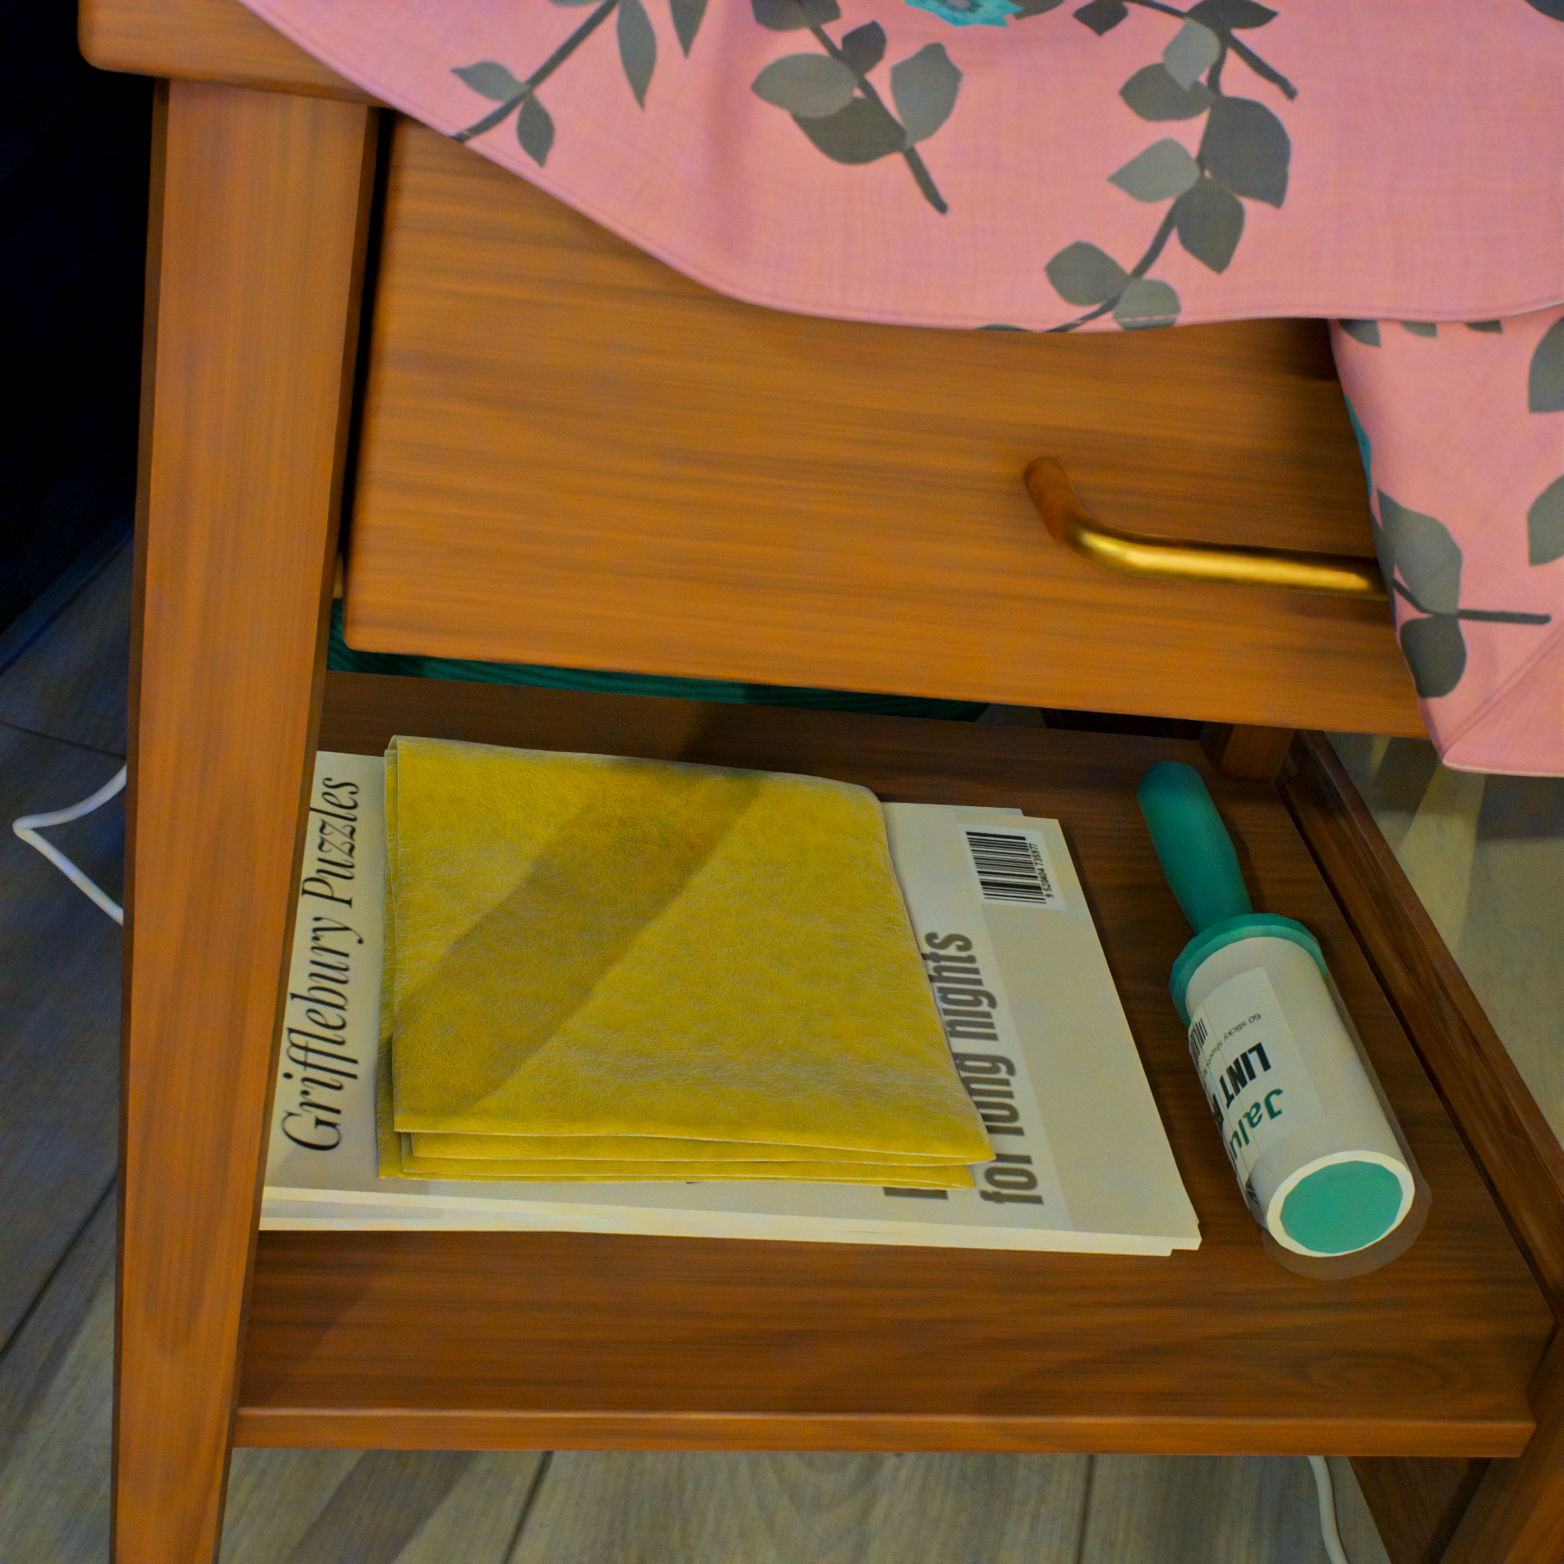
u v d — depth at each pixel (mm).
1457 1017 886
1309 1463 916
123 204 1111
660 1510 840
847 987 760
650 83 363
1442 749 447
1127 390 452
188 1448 594
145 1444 591
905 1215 695
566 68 365
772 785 832
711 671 476
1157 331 446
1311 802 1011
